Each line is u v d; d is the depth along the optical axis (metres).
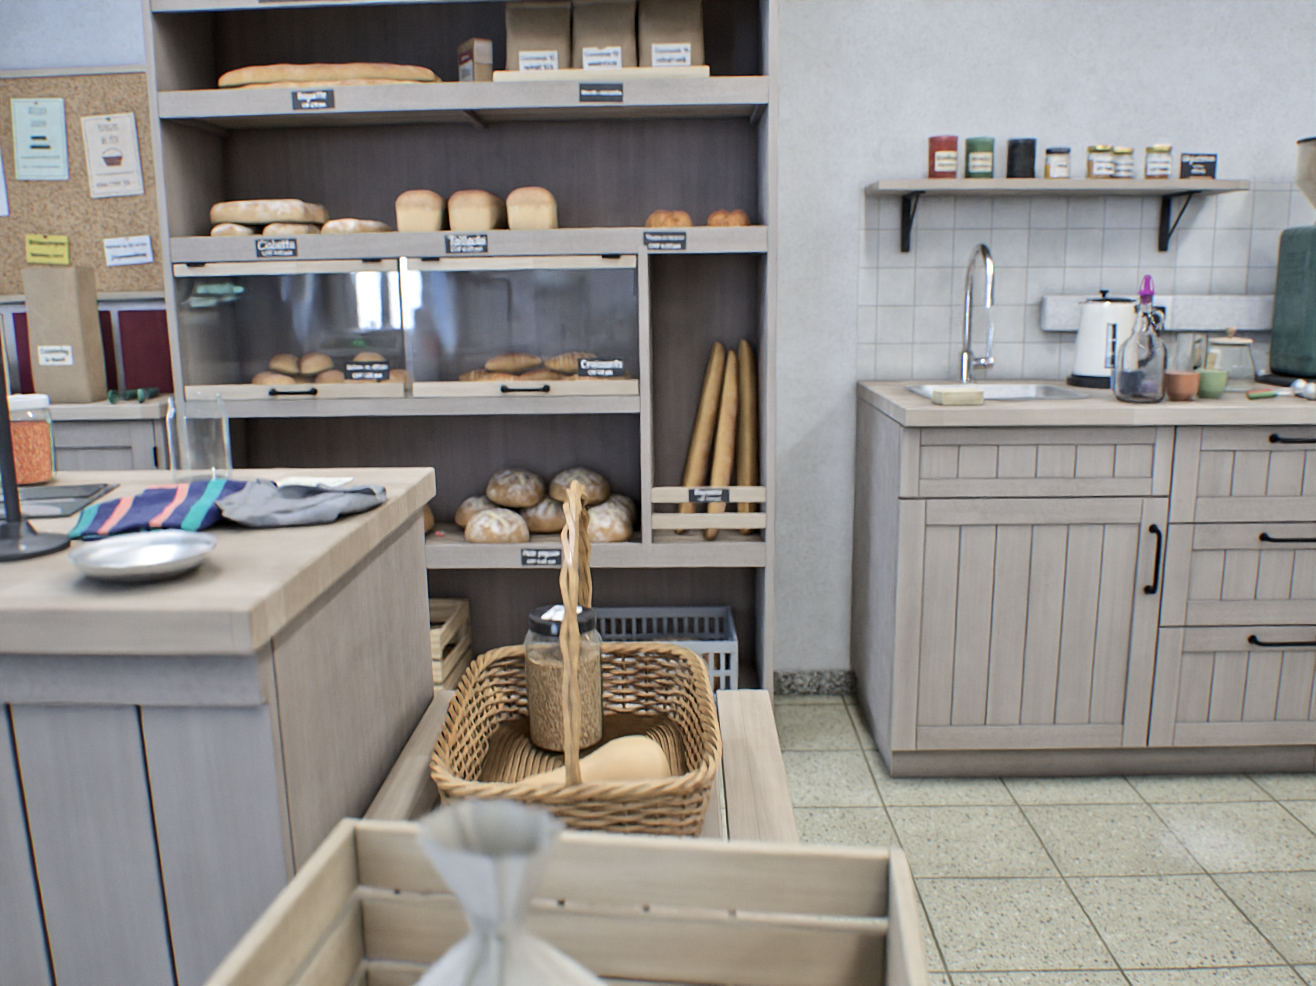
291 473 1.435
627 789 1.006
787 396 2.887
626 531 2.640
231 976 0.597
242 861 0.944
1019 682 2.405
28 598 0.861
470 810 0.523
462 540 2.743
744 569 2.959
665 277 2.802
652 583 2.972
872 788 2.478
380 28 2.688
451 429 2.896
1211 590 2.352
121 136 2.766
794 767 2.593
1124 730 2.417
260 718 0.915
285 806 0.945
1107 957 1.831
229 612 0.834
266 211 2.514
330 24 2.688
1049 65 2.699
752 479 2.753
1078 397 2.396
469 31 2.686
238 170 2.767
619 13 2.487
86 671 0.889
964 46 2.695
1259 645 2.337
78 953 0.969
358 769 1.156
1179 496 2.304
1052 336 2.838
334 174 2.765
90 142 2.770
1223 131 2.722
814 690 3.047
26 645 0.843
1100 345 2.600
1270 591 2.350
